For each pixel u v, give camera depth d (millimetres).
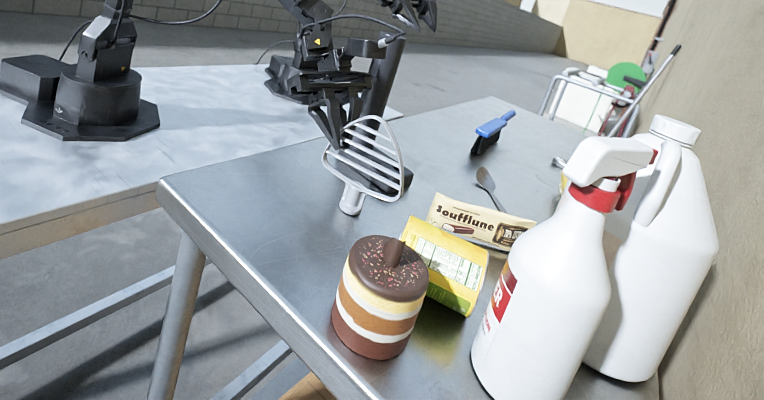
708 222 414
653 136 455
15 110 669
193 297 592
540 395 353
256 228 505
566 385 357
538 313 347
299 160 708
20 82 707
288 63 1146
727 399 366
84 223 528
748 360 360
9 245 463
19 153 568
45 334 1026
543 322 345
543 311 344
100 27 660
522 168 996
